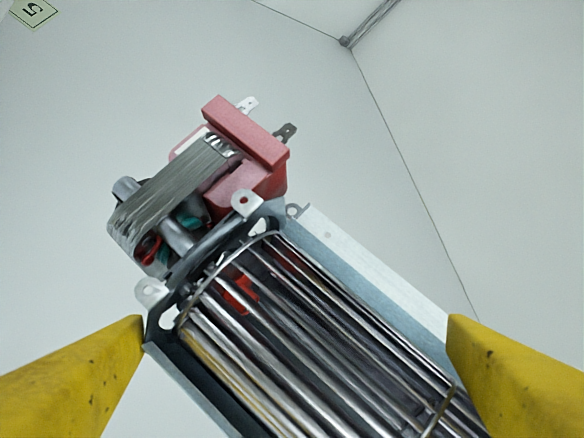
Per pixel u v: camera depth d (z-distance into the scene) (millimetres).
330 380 117
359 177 948
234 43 898
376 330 133
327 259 157
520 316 915
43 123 550
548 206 890
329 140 944
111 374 113
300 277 136
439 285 940
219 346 130
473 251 987
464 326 126
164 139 661
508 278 935
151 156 631
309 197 809
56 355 107
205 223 163
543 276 890
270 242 145
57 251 487
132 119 641
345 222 840
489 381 107
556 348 867
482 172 982
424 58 1089
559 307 867
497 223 955
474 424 118
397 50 1141
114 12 724
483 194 978
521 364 101
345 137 992
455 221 1018
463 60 1023
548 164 893
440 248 1018
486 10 991
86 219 526
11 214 475
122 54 690
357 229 853
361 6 1145
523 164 925
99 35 679
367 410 114
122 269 524
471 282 987
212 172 145
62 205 515
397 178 1050
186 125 703
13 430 77
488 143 976
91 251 511
